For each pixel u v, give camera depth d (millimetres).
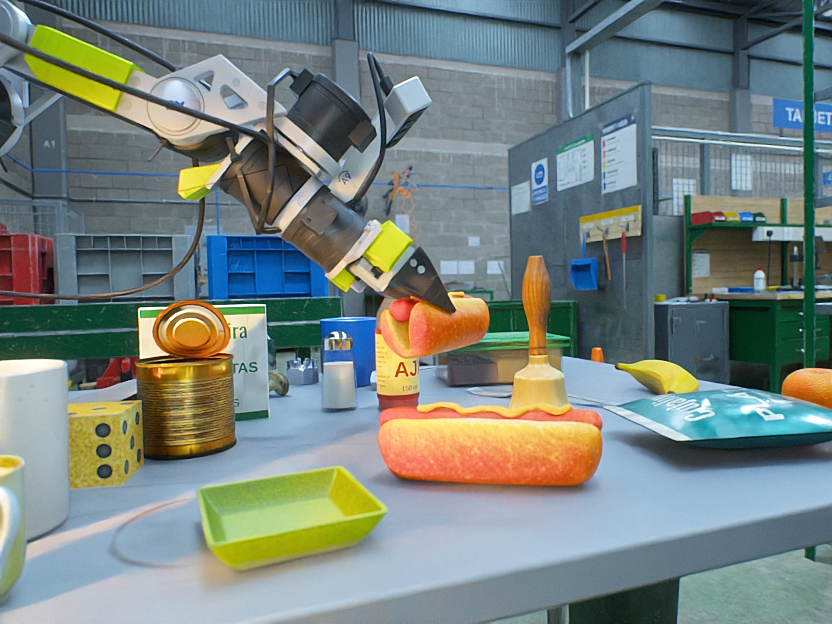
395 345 450
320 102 441
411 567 273
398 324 458
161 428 461
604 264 3334
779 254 4392
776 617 1498
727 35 11802
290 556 280
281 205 447
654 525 314
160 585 262
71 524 336
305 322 1443
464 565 274
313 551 285
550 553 284
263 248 1477
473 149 9984
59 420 330
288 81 8932
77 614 240
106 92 434
